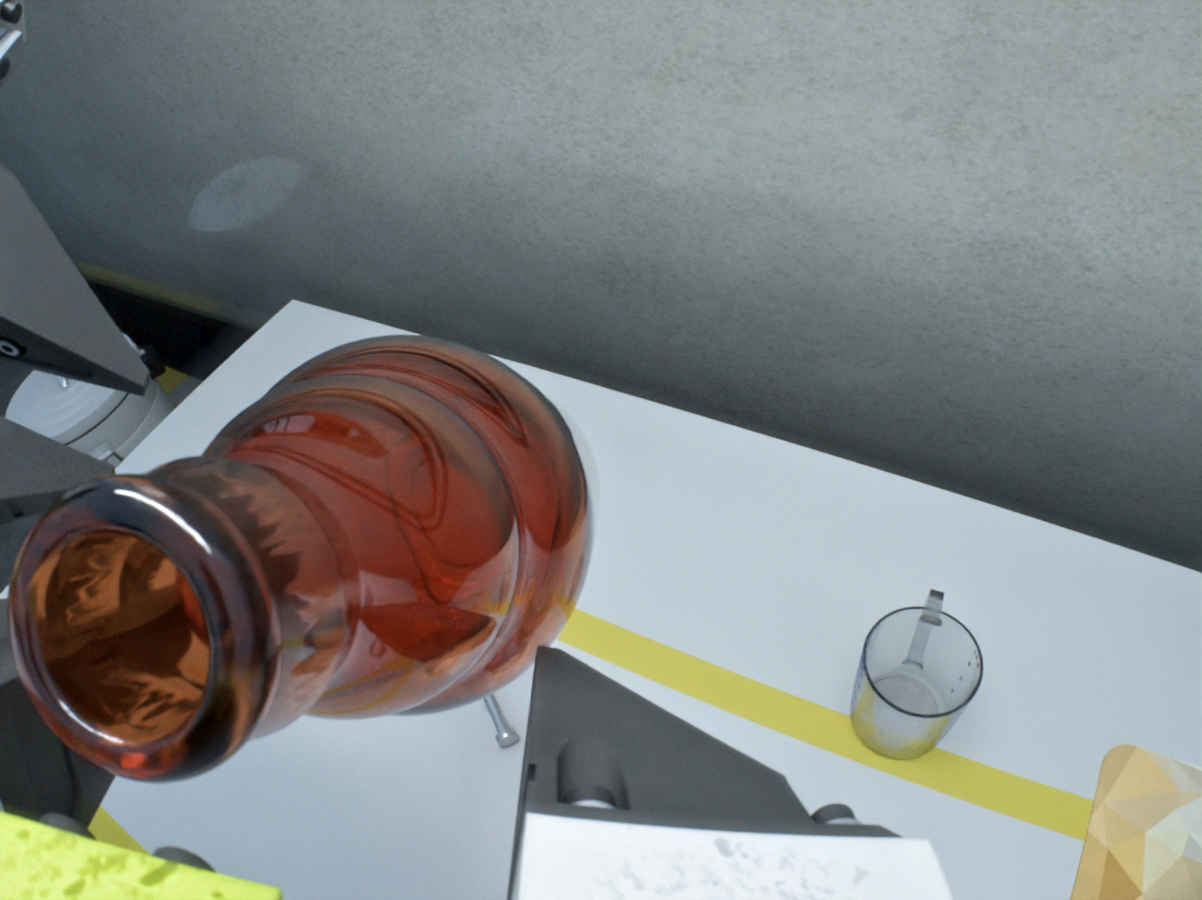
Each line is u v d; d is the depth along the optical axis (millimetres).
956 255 601
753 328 791
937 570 533
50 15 857
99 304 148
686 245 733
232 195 1019
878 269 651
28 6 862
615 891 63
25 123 1130
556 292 889
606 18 572
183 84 858
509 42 628
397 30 665
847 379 791
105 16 812
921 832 416
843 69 521
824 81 536
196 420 739
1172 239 489
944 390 736
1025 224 546
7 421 127
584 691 113
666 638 525
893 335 707
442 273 960
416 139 772
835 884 66
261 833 456
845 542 559
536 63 635
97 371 148
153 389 1376
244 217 1059
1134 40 401
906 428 818
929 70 491
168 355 5016
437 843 446
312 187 921
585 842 67
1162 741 421
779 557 558
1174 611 480
